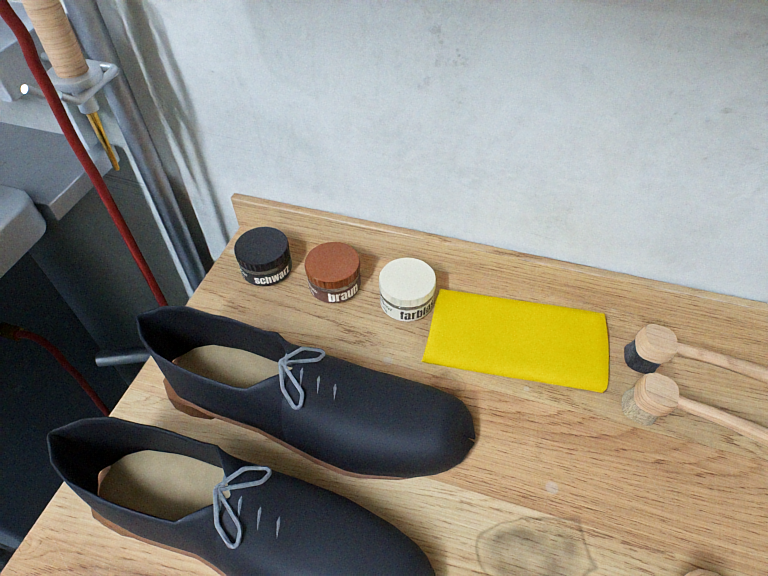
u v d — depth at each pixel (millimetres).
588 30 431
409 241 650
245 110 596
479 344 582
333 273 616
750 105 436
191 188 722
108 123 677
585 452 523
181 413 555
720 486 501
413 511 490
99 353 945
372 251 683
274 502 425
